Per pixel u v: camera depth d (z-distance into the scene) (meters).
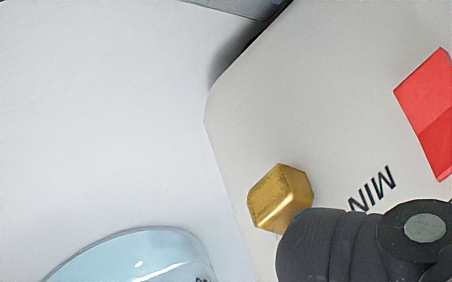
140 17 0.376
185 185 0.472
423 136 0.331
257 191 0.351
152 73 0.402
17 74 0.373
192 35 0.395
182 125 0.436
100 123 0.413
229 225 0.515
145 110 0.418
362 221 0.216
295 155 0.365
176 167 0.458
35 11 0.353
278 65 0.377
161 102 0.418
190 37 0.395
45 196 0.435
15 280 0.475
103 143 0.424
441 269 0.199
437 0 0.339
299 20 0.374
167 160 0.451
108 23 0.371
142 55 0.392
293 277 0.215
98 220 0.465
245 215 0.376
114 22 0.372
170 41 0.392
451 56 0.332
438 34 0.336
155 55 0.395
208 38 0.400
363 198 0.343
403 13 0.346
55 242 0.465
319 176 0.357
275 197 0.346
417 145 0.334
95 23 0.369
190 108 0.429
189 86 0.418
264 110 0.377
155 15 0.378
